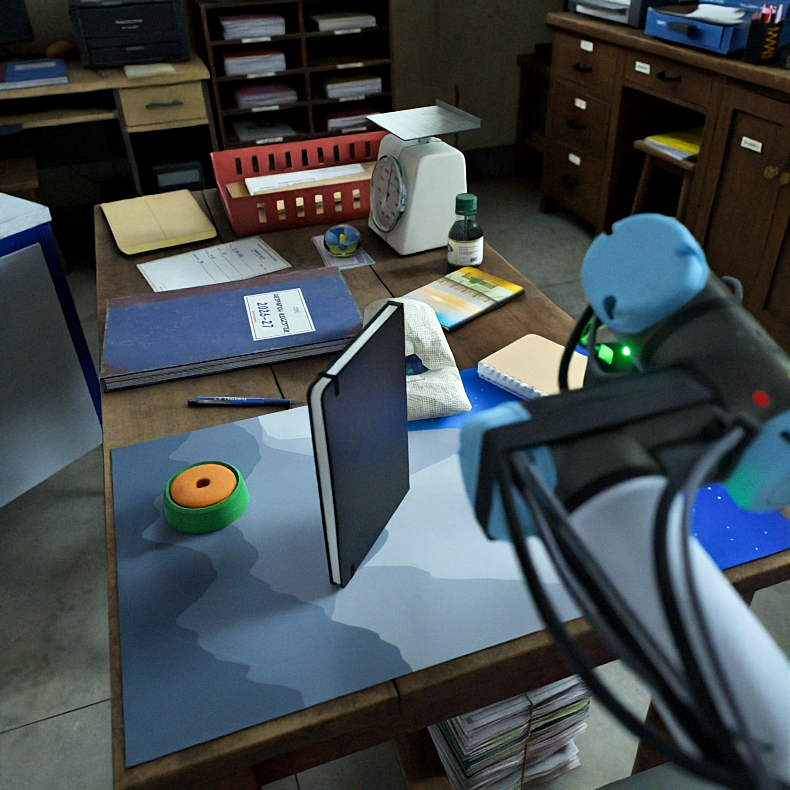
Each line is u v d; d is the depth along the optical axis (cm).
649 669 24.6
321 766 129.0
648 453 33.0
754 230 217.7
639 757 93.1
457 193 117.0
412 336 92.5
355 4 311.4
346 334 95.7
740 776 22.5
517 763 118.1
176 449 80.7
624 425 33.2
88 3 244.2
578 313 257.6
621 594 26.1
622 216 293.8
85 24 245.5
